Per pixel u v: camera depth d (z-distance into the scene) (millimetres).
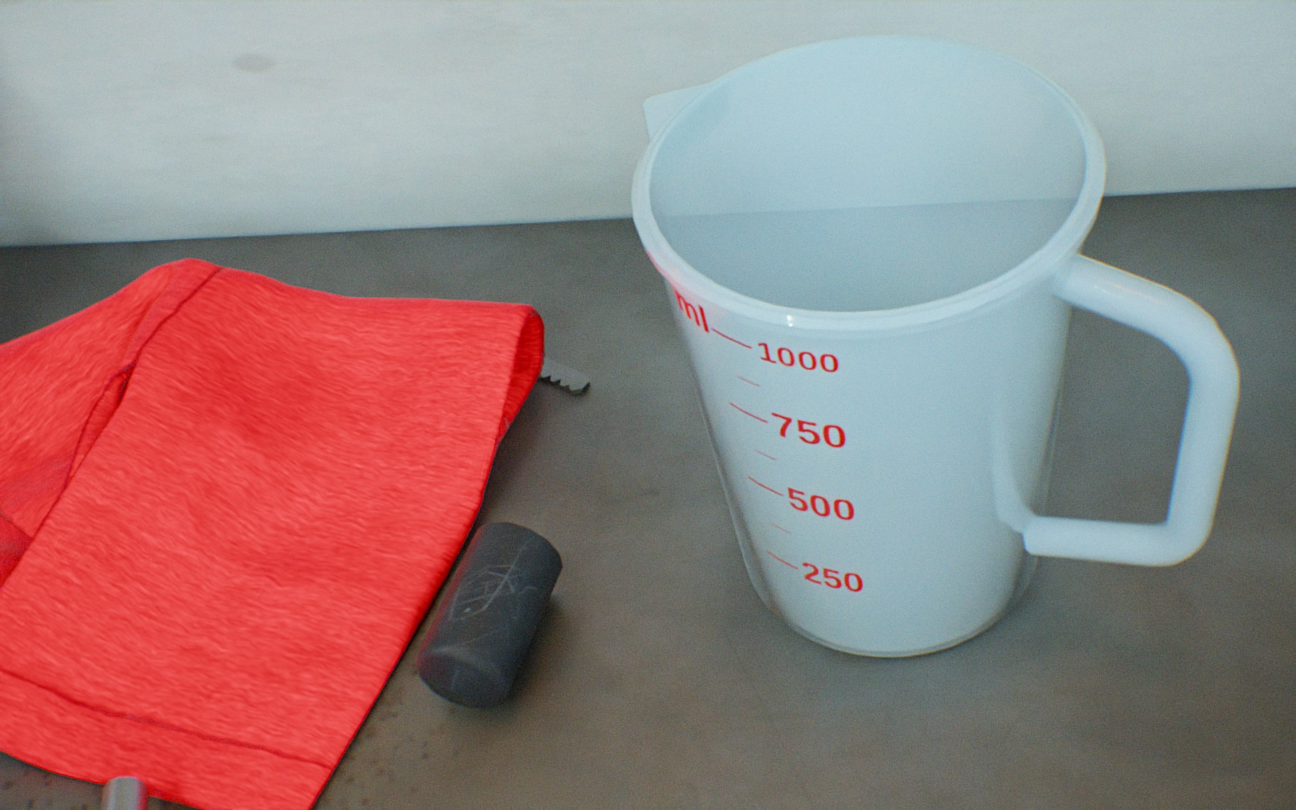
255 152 687
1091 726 494
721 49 630
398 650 545
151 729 535
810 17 616
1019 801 481
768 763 501
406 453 599
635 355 630
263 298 642
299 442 602
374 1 631
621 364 628
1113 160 646
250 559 577
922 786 489
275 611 559
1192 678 500
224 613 563
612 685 529
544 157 673
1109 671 506
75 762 531
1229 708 492
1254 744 482
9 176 710
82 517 564
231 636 556
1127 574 530
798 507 472
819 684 518
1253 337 592
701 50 631
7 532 606
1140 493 551
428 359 616
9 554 591
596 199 685
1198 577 525
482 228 696
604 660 536
